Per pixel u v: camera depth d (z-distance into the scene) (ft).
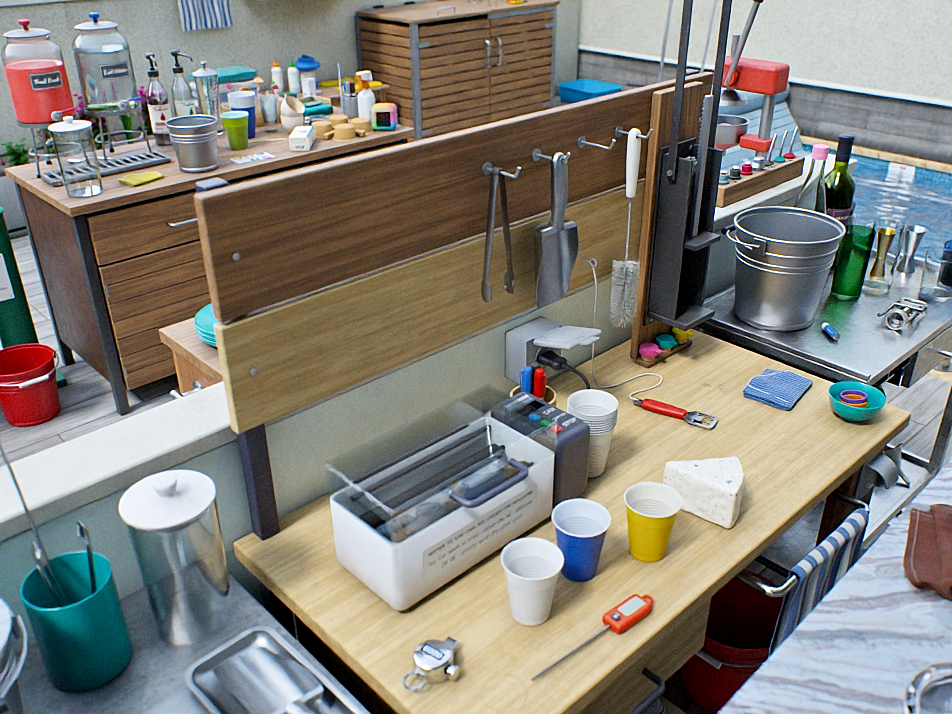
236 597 3.645
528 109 20.576
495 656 3.357
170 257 9.495
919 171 18.445
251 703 3.133
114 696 3.207
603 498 4.206
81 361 10.963
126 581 3.656
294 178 3.331
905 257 6.540
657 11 21.744
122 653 3.288
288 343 3.585
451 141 3.811
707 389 5.092
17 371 9.894
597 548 3.613
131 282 9.288
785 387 5.020
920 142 18.345
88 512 3.421
